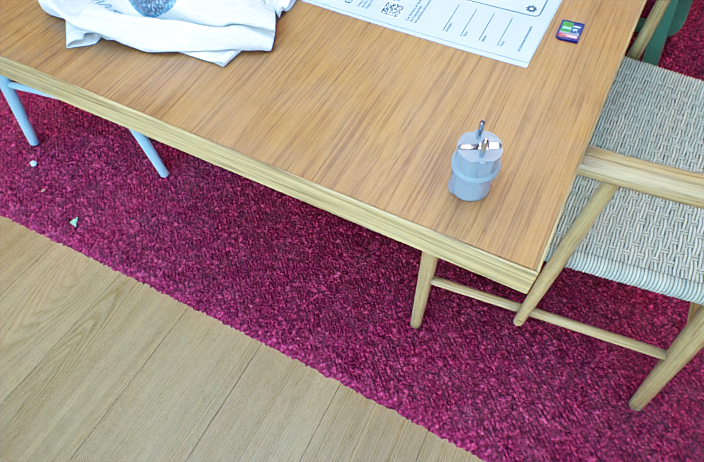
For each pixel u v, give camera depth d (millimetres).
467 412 1039
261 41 537
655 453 997
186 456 1030
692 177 489
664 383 906
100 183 1390
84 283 1246
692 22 1667
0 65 567
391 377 1085
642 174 497
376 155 466
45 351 1158
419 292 977
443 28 559
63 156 1451
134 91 519
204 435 1049
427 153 465
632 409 1037
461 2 582
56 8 554
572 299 1169
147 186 1386
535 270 400
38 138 1487
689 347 788
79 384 1115
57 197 1368
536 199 434
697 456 994
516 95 501
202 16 528
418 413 1042
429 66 529
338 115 495
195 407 1079
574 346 1110
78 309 1210
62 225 1322
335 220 1302
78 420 1076
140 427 1063
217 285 1215
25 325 1193
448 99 502
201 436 1049
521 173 449
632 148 836
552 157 458
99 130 1499
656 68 921
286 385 1096
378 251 1249
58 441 1056
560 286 1184
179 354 1142
